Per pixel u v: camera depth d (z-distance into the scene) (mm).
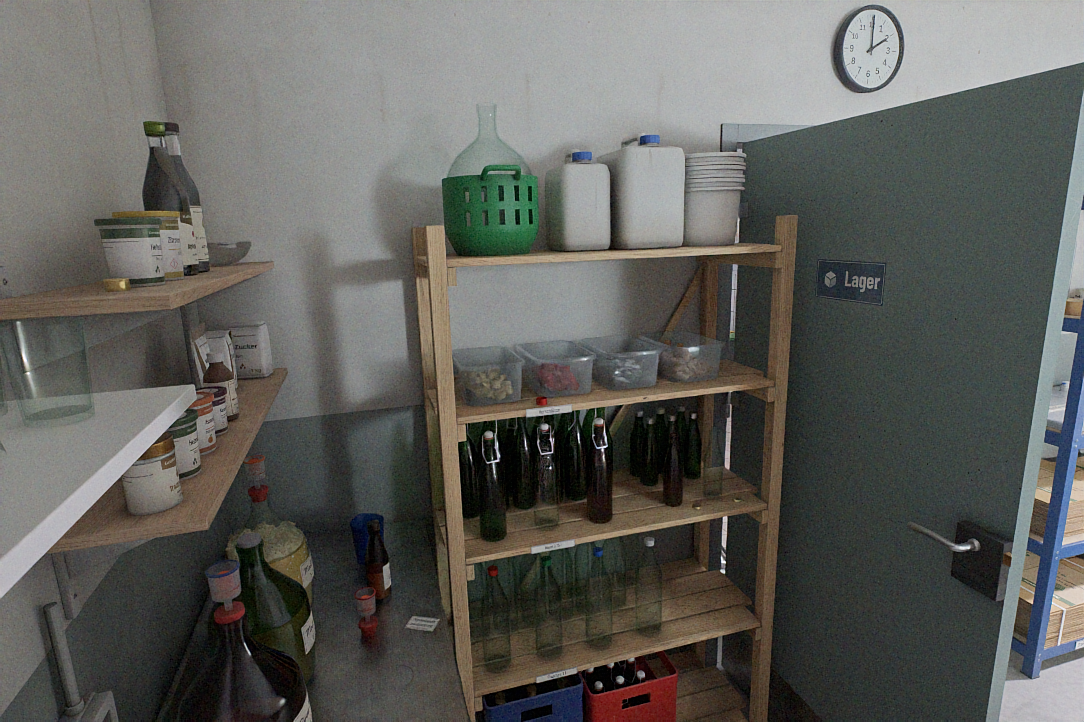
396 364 1848
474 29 1721
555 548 1638
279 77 1605
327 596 1526
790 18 1994
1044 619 2277
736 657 2324
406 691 1202
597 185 1592
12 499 398
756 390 1791
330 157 1680
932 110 1342
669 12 1874
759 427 2054
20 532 352
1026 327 1193
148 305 732
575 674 1821
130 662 1041
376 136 1703
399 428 1891
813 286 1747
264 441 1781
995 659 1318
